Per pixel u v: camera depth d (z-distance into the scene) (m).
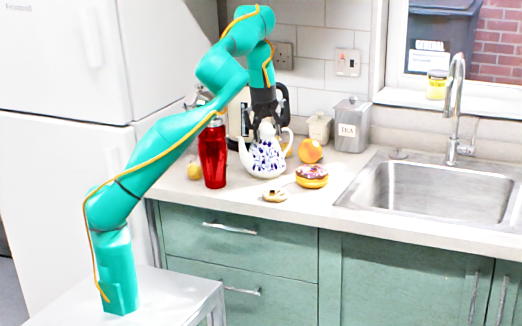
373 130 2.295
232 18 2.265
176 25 2.033
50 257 2.261
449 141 2.123
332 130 2.344
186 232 2.073
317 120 2.261
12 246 2.294
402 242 1.841
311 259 1.971
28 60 1.878
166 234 2.103
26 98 1.949
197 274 2.147
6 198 2.185
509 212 1.865
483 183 2.122
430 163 2.168
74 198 2.088
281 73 2.309
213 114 1.554
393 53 2.284
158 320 1.724
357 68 2.203
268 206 1.877
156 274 1.918
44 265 2.291
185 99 1.988
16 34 1.847
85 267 2.230
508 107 2.164
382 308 1.988
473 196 2.152
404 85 2.328
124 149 1.928
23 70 1.901
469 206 2.172
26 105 1.962
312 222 1.856
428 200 2.208
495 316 1.865
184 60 2.112
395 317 1.989
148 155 1.547
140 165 1.542
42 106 1.945
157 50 1.966
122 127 1.912
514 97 2.228
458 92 2.042
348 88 2.258
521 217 1.855
